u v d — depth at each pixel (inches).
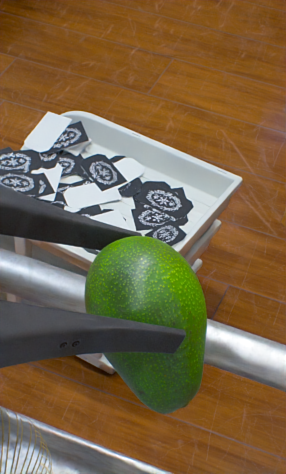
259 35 95.06
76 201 63.86
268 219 76.67
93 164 66.35
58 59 91.30
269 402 64.28
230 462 60.97
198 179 64.83
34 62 90.86
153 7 98.13
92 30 94.90
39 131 67.71
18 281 22.81
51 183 64.90
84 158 66.76
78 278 22.69
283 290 71.38
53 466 22.36
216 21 96.62
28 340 15.60
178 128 84.46
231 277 72.17
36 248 67.30
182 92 88.15
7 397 64.03
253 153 82.34
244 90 88.62
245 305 70.25
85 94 87.56
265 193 78.82
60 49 92.47
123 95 87.60
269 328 68.78
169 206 63.81
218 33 95.11
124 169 66.08
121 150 67.27
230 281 71.88
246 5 98.88
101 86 88.47
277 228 75.98
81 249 60.83
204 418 63.26
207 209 63.92
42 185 64.62
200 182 64.85
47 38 93.72
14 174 64.87
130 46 93.12
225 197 62.02
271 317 69.51
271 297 70.86
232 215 76.89
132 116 85.48
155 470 21.54
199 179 64.78
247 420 63.23
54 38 93.75
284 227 76.08
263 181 79.85
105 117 85.28
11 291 23.03
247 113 86.21
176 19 96.68
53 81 88.83
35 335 15.67
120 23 95.90
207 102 87.19
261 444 61.96
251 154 82.24
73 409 63.50
